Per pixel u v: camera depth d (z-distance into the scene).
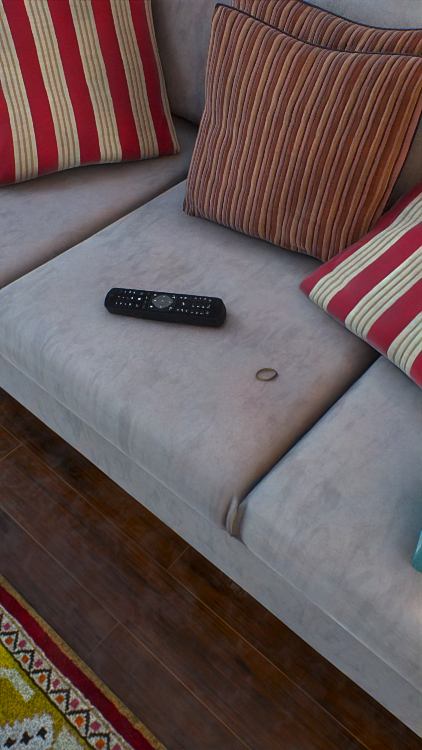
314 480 0.734
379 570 0.662
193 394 0.814
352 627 0.699
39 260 1.035
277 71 0.882
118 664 1.026
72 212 1.106
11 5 1.037
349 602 0.679
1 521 1.198
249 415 0.795
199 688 1.003
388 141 0.852
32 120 1.090
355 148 0.867
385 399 0.819
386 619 0.650
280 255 1.028
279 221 0.976
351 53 0.853
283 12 0.956
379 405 0.811
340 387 0.866
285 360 0.865
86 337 0.887
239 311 0.931
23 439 1.329
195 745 0.949
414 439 0.769
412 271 0.834
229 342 0.883
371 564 0.666
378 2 0.939
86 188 1.161
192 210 1.091
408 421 0.789
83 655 1.035
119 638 1.054
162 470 0.813
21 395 1.126
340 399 0.842
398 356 0.826
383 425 0.786
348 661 0.814
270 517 0.717
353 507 0.709
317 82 0.859
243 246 1.045
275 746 0.950
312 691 1.003
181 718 0.974
